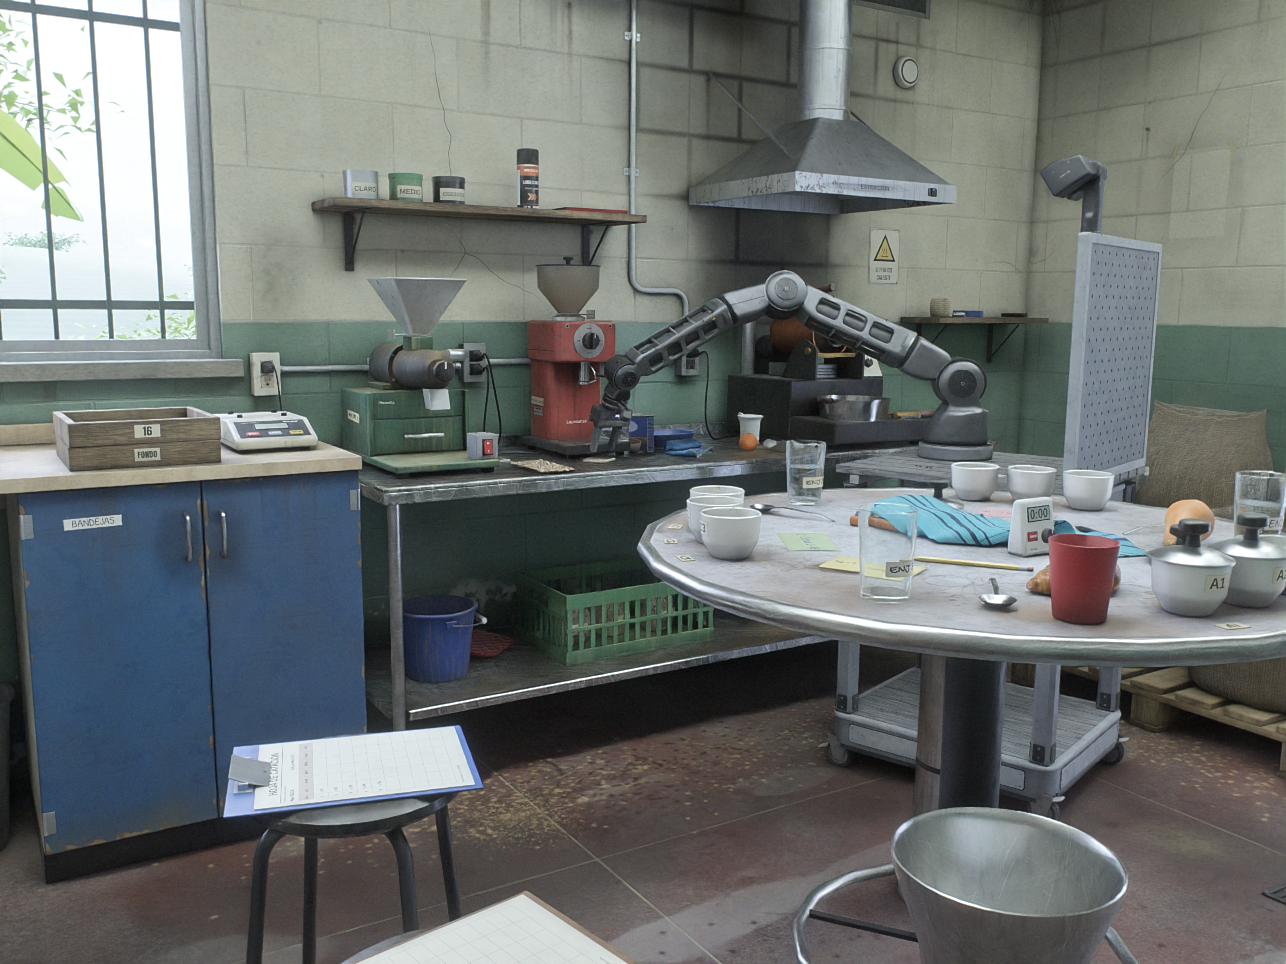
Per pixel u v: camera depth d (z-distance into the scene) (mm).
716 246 3772
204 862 2535
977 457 3047
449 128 3231
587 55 3429
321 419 3150
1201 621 1271
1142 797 2918
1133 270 2769
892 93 4088
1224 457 3642
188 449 2435
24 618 2370
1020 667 3773
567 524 3614
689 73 3626
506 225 3364
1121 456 2850
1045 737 2702
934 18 4145
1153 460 3825
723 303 3054
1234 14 3801
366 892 2412
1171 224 4050
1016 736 2898
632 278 3597
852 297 4118
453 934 1123
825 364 3656
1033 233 4561
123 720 2416
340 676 2660
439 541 3388
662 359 3048
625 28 3484
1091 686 3779
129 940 2222
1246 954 2208
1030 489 2004
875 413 3438
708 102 3679
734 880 2476
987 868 1236
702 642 3352
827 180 3277
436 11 3165
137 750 2440
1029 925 1027
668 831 2705
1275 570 1305
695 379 3800
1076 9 4316
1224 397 3930
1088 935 1047
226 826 2625
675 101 3613
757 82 3770
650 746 3228
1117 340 2730
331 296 3118
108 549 2355
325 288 3107
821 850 2617
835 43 3467
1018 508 1589
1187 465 3713
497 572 3504
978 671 1679
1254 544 1324
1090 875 1168
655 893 2418
